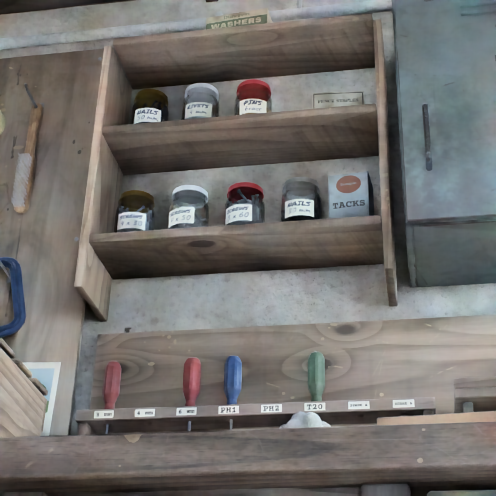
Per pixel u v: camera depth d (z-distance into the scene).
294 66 2.054
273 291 1.841
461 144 1.647
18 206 1.976
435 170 1.631
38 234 1.954
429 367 1.691
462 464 0.946
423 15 1.796
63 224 1.956
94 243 1.787
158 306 1.867
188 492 1.035
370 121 1.847
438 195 1.607
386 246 1.676
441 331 1.719
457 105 1.687
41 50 2.244
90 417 1.686
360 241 1.756
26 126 2.096
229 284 1.864
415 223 1.599
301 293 1.829
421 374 1.687
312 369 1.671
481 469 0.950
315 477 0.987
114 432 1.732
